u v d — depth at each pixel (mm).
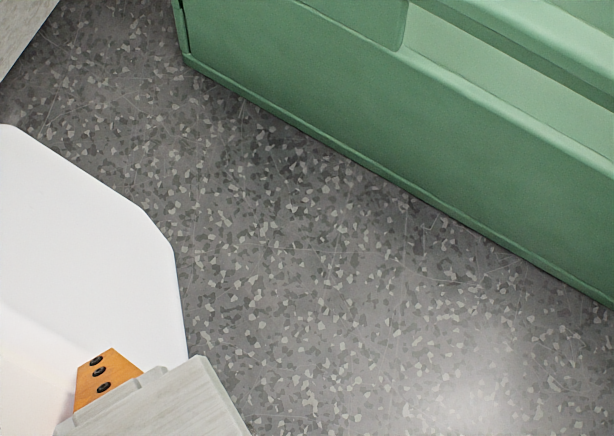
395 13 376
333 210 493
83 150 501
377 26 390
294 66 452
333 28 408
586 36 329
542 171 410
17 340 258
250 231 490
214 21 459
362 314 478
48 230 296
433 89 405
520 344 474
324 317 477
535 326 477
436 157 449
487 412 465
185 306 479
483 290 482
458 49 505
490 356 472
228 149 502
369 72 421
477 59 504
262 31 442
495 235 480
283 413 464
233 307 479
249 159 500
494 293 481
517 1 333
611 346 474
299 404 465
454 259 486
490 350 473
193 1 454
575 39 329
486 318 478
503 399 467
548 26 330
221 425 201
